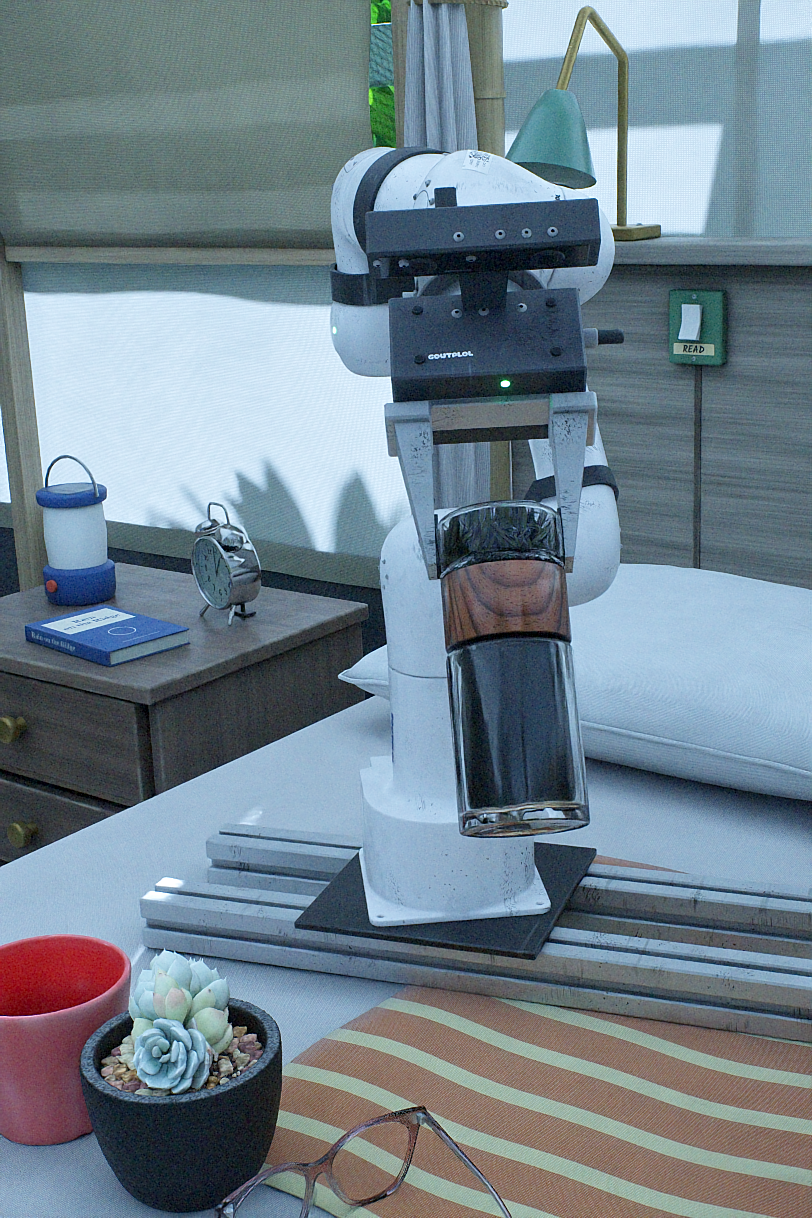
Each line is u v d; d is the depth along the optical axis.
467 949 1.126
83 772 1.966
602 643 1.540
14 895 1.343
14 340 2.626
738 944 1.191
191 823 1.472
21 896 1.340
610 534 1.149
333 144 2.095
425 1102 1.026
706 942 1.199
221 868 1.332
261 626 2.071
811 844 1.376
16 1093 0.984
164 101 2.239
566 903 1.186
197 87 2.201
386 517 2.304
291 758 1.619
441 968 1.156
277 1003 1.156
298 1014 1.141
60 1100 0.988
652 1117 1.000
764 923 1.180
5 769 2.088
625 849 1.380
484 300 0.908
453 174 0.958
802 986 1.065
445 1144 0.982
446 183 0.958
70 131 2.367
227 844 1.321
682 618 1.565
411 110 1.837
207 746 1.959
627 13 1.905
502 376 0.890
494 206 0.870
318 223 2.169
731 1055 1.064
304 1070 1.065
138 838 1.444
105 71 2.286
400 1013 1.130
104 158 2.346
